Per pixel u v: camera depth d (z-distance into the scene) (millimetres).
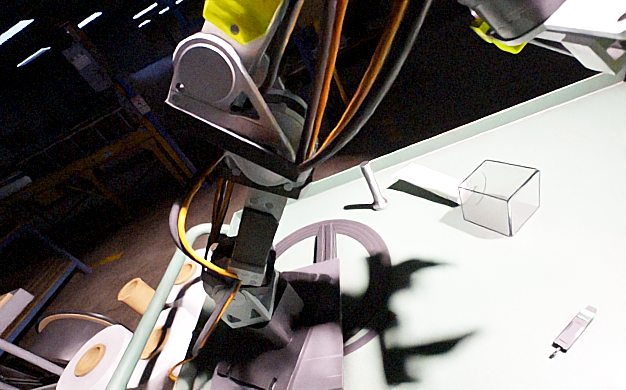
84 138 3310
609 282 346
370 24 4686
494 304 381
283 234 692
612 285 343
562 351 317
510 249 428
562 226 421
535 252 410
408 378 360
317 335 413
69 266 2779
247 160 234
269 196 271
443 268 451
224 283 338
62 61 15378
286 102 241
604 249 375
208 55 187
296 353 396
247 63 199
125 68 15585
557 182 480
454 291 417
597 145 502
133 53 15154
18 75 14287
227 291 334
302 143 211
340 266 542
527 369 318
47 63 15435
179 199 267
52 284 2602
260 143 224
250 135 222
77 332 1265
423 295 432
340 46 3080
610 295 336
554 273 379
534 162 533
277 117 224
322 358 385
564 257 389
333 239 585
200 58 189
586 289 351
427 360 366
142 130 3157
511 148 585
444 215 529
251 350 430
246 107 231
